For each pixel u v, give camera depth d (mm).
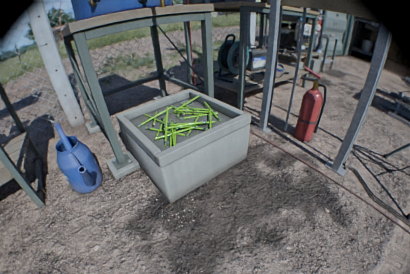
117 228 748
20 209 833
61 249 679
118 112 1536
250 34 1971
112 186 921
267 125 1232
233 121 810
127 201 848
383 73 2552
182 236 713
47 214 808
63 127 1451
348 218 703
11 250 662
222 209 790
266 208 778
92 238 716
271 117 1319
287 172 919
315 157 988
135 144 850
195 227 738
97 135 1291
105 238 716
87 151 844
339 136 1126
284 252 637
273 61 907
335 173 892
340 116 1322
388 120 1292
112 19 595
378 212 701
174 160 708
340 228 676
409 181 804
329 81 1945
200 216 773
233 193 847
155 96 1721
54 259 646
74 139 870
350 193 793
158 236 717
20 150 840
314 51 2024
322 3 580
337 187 826
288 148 1055
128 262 644
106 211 812
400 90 1936
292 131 1180
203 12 793
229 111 910
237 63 1347
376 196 764
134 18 639
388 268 524
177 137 826
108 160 1023
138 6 673
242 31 992
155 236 717
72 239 713
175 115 977
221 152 857
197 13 781
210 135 755
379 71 542
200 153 775
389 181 820
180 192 828
